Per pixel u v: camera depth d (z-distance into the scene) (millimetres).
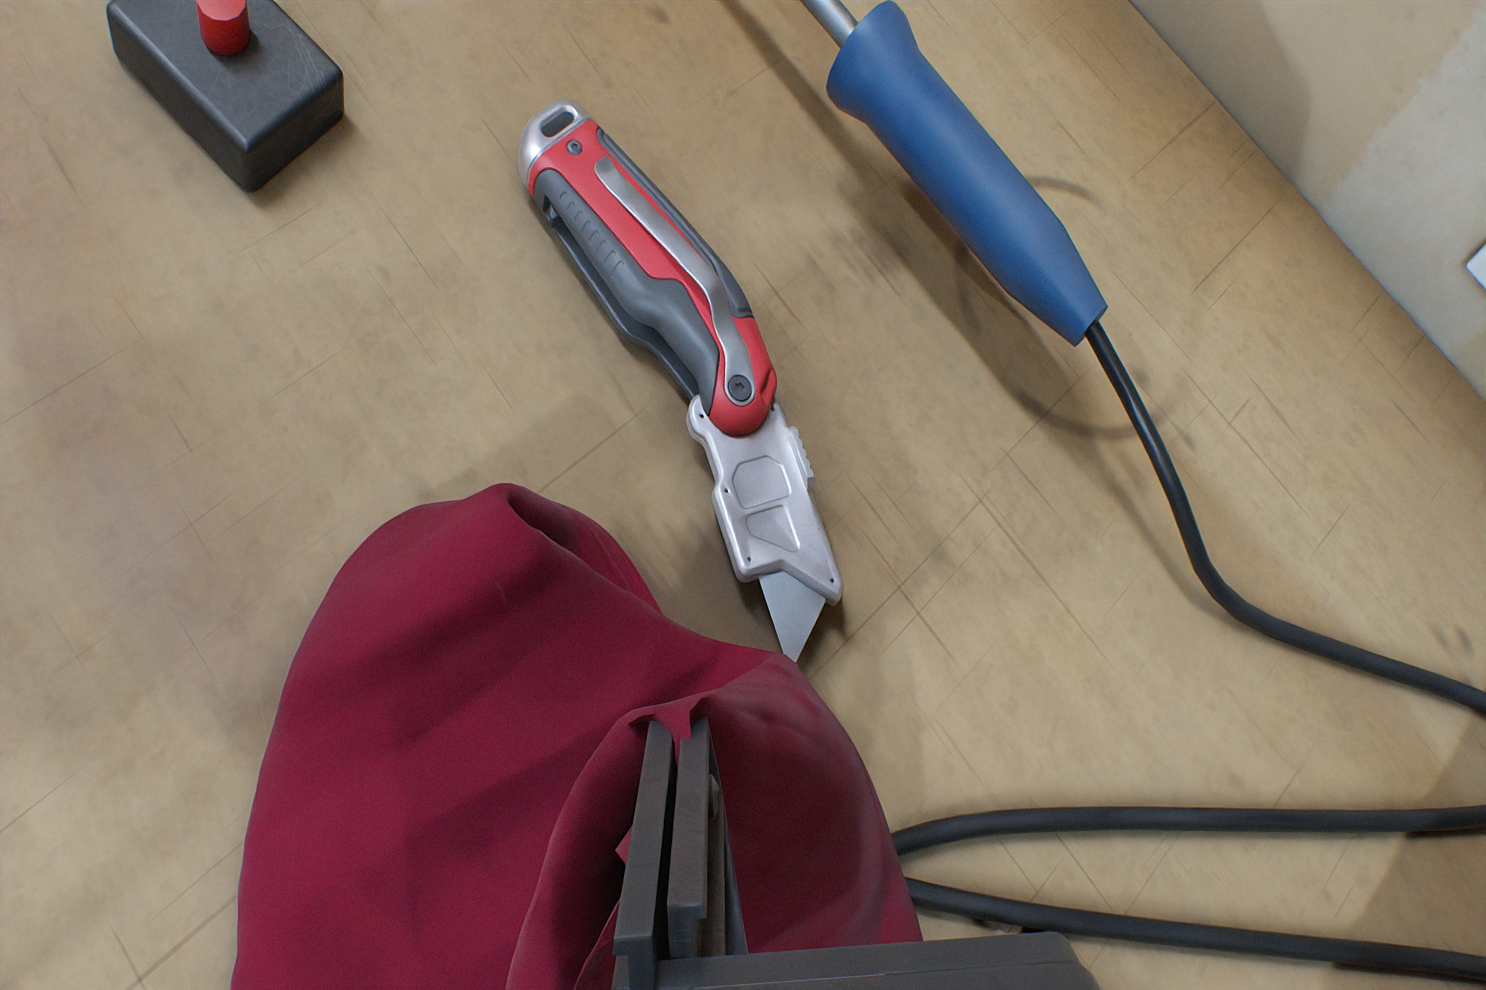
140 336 346
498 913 303
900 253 428
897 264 426
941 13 482
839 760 273
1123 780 370
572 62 425
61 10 381
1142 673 386
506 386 369
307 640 311
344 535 339
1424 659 417
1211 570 391
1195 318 452
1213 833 371
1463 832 393
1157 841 365
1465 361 477
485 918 302
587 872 243
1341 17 457
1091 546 400
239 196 372
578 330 383
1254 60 489
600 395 376
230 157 365
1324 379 456
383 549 319
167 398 341
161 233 360
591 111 418
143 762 303
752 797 243
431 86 406
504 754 316
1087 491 409
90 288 348
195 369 347
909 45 393
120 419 335
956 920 340
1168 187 476
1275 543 420
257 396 348
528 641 316
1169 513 414
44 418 330
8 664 304
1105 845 360
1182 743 380
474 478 355
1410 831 386
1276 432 440
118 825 296
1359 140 471
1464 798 399
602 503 362
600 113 419
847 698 358
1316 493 434
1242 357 450
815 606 355
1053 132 471
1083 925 343
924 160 389
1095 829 358
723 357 367
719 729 229
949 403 408
